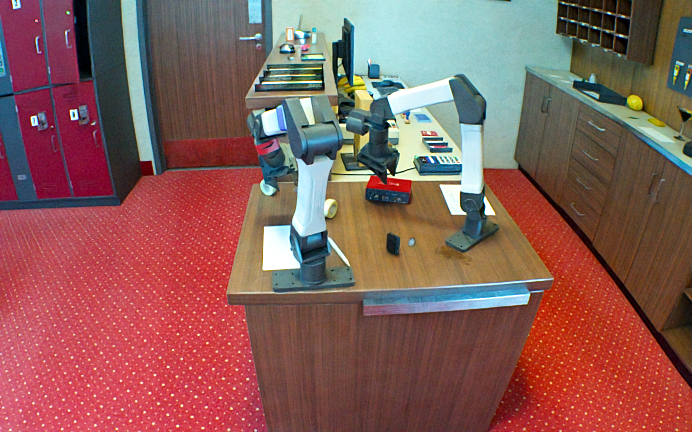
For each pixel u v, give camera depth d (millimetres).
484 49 3058
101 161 2772
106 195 2904
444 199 1452
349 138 1859
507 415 1515
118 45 2784
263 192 1490
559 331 1902
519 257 1158
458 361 1205
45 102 2511
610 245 2178
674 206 1603
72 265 2335
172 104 3247
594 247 2352
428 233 1268
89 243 2548
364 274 1102
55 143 2670
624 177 2024
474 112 1050
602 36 2296
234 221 2801
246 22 2975
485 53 3074
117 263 2375
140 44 2891
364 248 1202
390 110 1167
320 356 1157
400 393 1263
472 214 1184
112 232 2668
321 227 997
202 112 3300
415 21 2946
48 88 2465
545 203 3035
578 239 2607
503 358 1217
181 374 1707
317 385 1221
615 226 2127
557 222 2797
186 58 3075
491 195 1481
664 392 1467
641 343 1753
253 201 1434
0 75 2351
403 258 1161
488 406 1345
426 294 1065
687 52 1751
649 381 1537
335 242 1228
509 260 1146
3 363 1602
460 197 1187
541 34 2990
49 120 2580
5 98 2449
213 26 2970
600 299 2080
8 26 2197
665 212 1674
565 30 2862
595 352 1752
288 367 1175
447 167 1613
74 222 2772
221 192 3155
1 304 1962
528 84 3134
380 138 1232
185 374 1709
